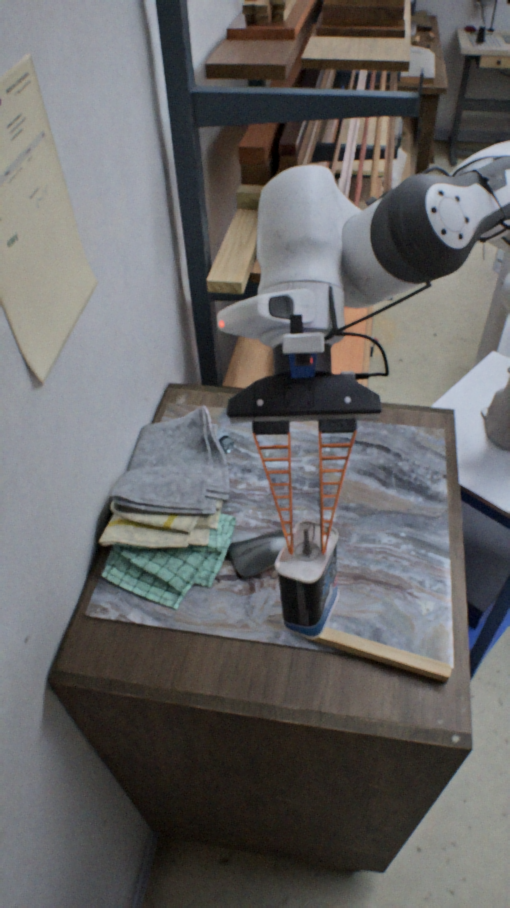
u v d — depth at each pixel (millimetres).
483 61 3858
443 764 828
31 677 818
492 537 1809
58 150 741
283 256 607
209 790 1129
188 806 1253
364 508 1036
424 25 3726
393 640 874
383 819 1081
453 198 577
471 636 1707
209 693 834
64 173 763
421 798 955
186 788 1148
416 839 1562
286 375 621
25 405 734
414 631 883
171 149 1154
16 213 666
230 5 1456
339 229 628
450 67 4355
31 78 661
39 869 894
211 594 934
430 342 2971
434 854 1536
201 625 900
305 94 989
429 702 816
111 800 1202
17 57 631
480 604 1662
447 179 597
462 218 579
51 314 768
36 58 667
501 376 1554
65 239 784
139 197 1022
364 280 640
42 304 747
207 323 1351
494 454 1374
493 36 3990
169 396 1248
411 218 565
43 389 773
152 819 1414
